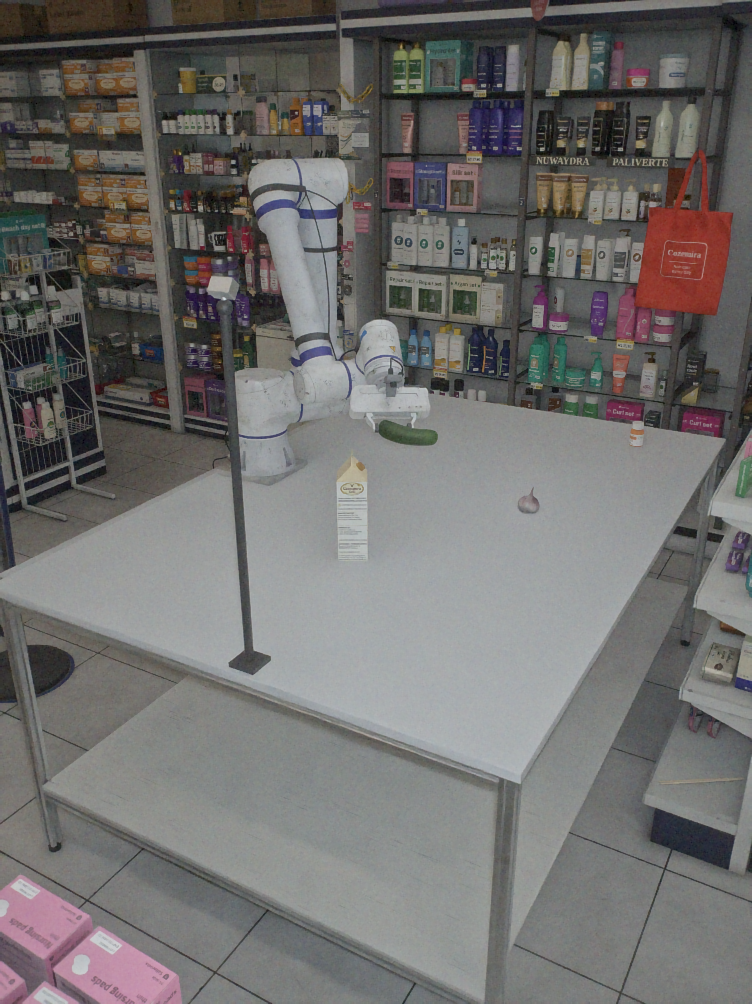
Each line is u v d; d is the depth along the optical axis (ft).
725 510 6.409
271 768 7.530
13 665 6.913
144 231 16.828
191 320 16.896
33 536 13.508
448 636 5.973
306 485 8.468
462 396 14.568
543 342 13.596
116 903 7.148
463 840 6.771
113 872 7.444
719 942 6.798
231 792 7.261
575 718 8.155
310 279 7.597
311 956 6.690
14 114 17.535
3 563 9.486
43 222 13.283
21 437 14.095
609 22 11.203
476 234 14.558
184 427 17.993
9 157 17.953
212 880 6.571
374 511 7.898
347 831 6.859
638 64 12.492
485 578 6.733
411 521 7.698
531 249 12.963
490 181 14.135
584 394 14.577
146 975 2.301
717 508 6.433
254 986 6.458
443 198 13.346
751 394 12.008
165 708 8.305
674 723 8.492
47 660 10.161
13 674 6.952
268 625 6.108
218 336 16.833
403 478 8.630
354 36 12.946
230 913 7.056
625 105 11.664
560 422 10.233
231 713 8.233
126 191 16.712
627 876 7.394
